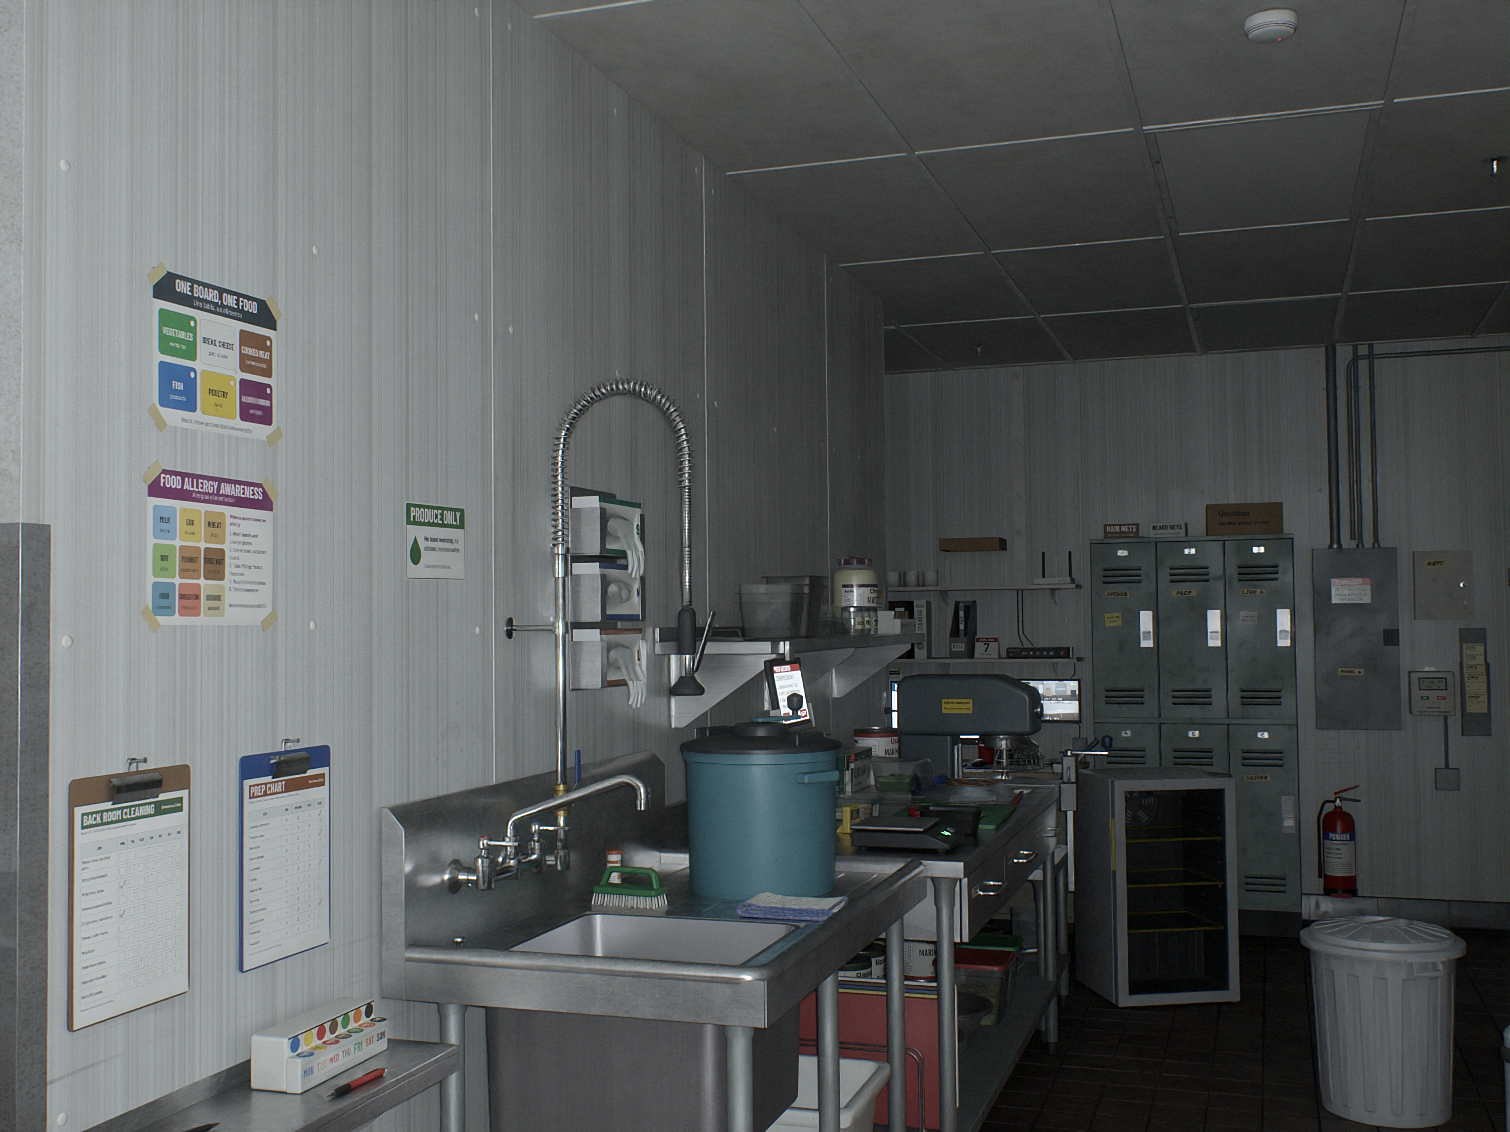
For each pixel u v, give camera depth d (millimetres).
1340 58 3557
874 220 4957
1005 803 4602
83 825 1964
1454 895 7133
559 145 3365
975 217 4933
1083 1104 4642
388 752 2660
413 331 2770
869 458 5929
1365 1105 4433
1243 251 5434
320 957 2458
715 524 4260
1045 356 7577
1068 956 5797
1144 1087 4812
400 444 2720
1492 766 7100
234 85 2301
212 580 2226
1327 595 7242
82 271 1996
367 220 2635
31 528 1900
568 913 3043
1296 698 7067
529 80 3234
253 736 2309
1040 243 5286
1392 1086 4398
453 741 2872
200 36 2230
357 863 2563
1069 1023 5570
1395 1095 4396
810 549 5137
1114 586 7280
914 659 7681
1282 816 7018
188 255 2194
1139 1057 5131
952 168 4393
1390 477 7281
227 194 2280
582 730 3409
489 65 3067
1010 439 7864
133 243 2087
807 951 2587
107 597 2025
